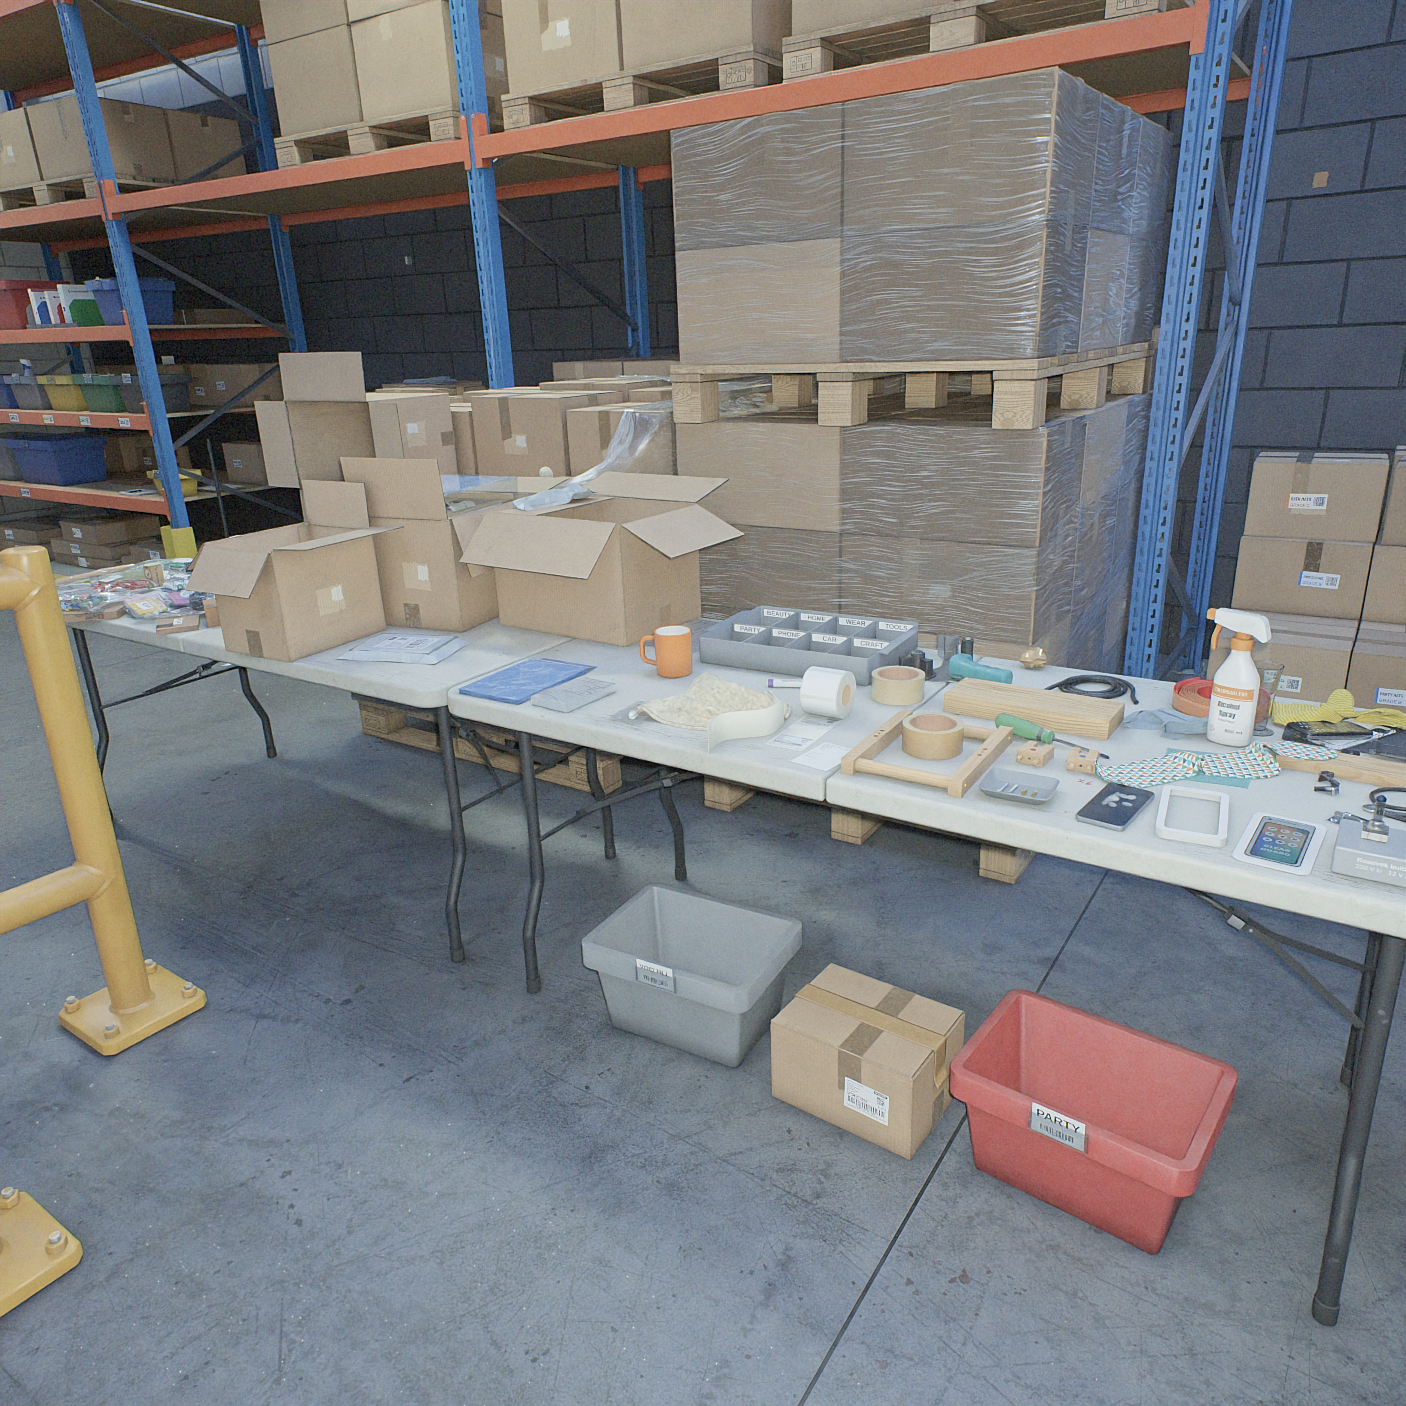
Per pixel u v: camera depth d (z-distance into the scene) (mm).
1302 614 3707
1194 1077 1822
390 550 2633
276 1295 1691
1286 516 3685
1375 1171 1856
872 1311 1622
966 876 2859
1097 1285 1654
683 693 2131
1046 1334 1579
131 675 4886
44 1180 1945
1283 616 3702
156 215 6465
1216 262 4112
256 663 2521
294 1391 1539
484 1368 1558
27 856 3180
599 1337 1597
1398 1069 2096
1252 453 4238
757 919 2306
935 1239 1742
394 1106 2086
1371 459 3614
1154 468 3261
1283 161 3908
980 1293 1646
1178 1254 1704
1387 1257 1692
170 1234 1815
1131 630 3443
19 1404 1543
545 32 4084
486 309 4543
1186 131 2964
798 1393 1505
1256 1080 2076
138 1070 2224
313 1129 2036
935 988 2387
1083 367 2629
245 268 7265
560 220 5726
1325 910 1340
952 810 1593
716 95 3731
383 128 4727
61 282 6974
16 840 3286
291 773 3711
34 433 7846
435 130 4467
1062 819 1541
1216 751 1759
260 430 3725
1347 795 1586
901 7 3350
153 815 3421
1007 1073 1977
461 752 3769
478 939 2647
